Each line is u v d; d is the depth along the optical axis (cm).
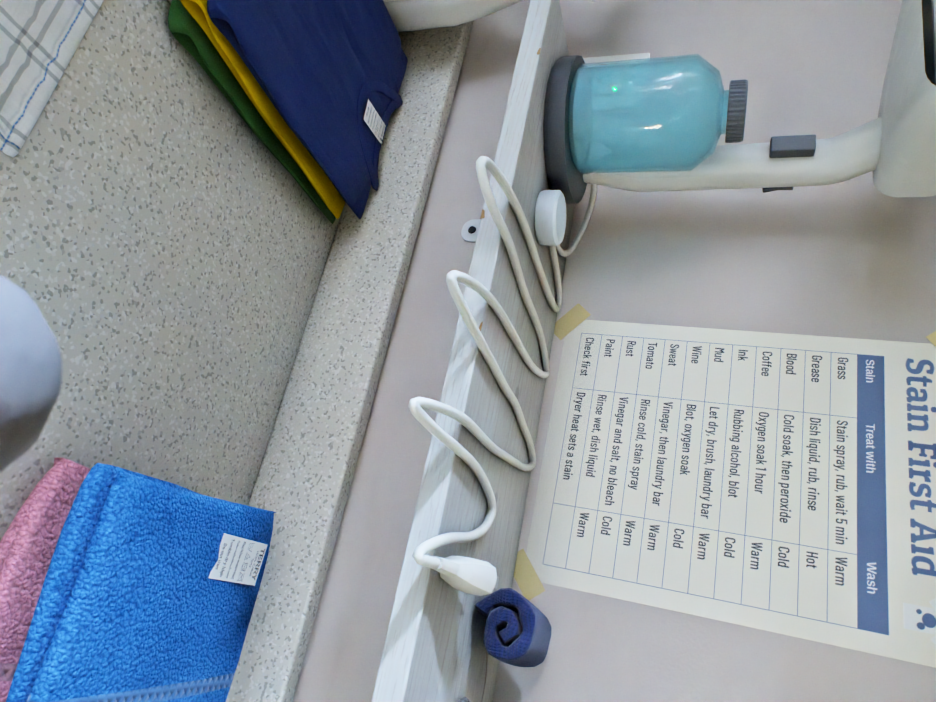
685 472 49.2
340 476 54.1
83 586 33.8
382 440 57.2
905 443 46.1
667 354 53.3
